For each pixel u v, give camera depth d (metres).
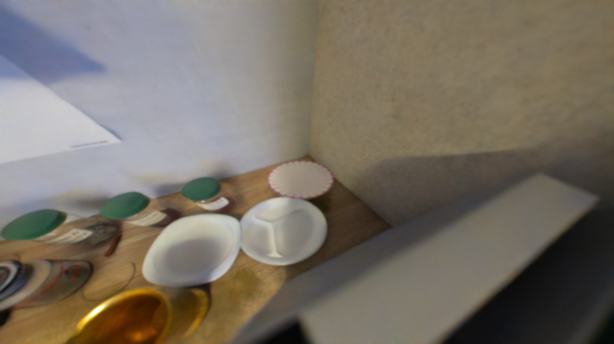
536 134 0.146
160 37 0.221
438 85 0.186
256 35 0.260
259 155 0.501
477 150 0.187
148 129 0.312
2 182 0.288
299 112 0.425
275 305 0.097
